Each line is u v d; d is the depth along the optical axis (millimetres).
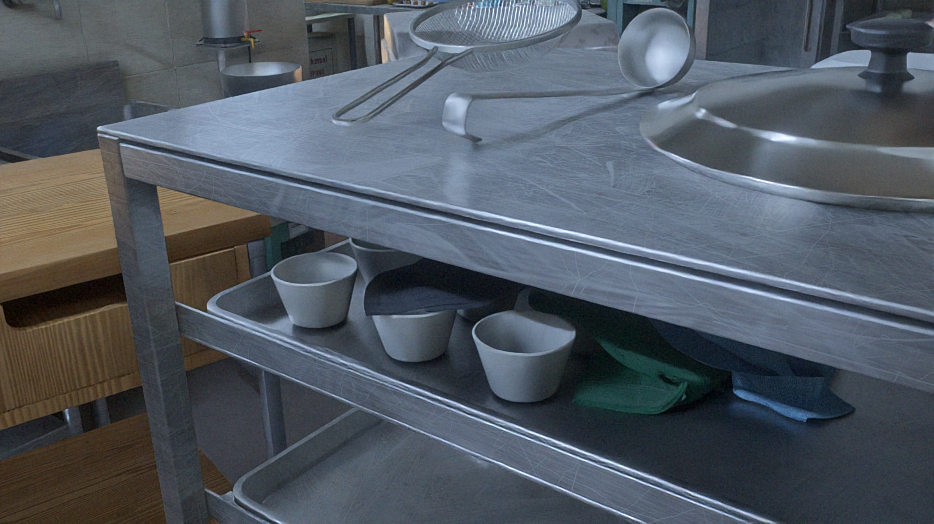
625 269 395
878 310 341
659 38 701
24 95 2585
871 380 592
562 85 719
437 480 783
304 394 2702
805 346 355
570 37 2905
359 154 539
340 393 589
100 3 2747
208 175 560
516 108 646
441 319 609
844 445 524
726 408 564
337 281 659
